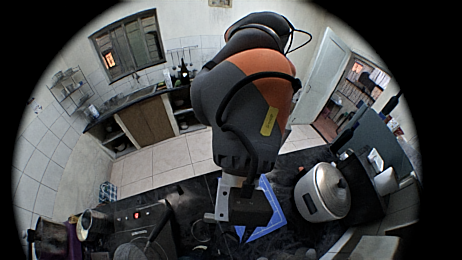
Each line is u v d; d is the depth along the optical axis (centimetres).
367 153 28.1
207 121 16.4
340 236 35.1
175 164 154.7
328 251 32.6
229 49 12.6
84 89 66.3
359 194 27.4
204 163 154.6
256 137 11.5
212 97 11.9
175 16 41.4
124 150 168.2
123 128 124.0
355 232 27.9
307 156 57.0
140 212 37.3
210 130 185.1
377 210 17.8
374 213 19.2
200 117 15.8
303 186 37.6
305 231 38.8
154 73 109.8
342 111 196.0
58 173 49.2
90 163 104.0
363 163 24.7
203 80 11.8
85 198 86.7
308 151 58.9
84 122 86.7
